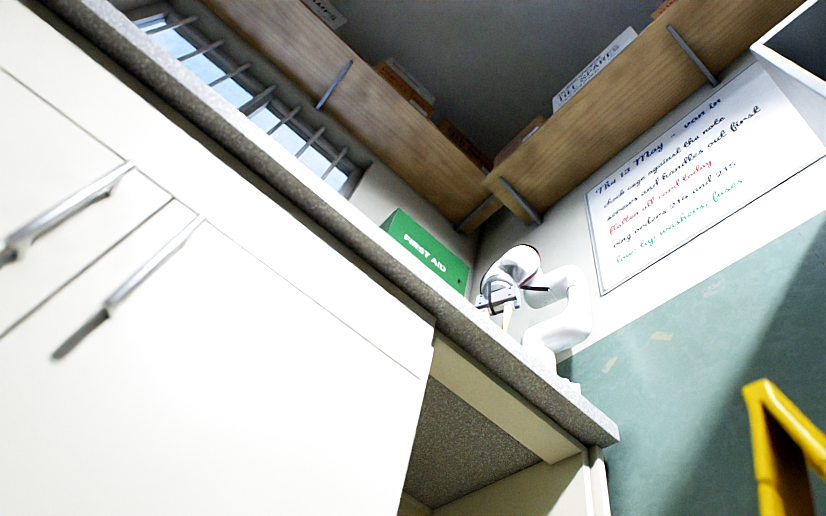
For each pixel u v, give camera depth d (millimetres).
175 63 712
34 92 582
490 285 1112
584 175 1896
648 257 1292
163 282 554
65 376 440
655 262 1262
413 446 1088
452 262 1833
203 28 1982
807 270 909
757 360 874
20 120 549
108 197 568
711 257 1121
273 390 570
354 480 574
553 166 1898
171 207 618
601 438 963
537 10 2219
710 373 933
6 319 435
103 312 490
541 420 936
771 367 846
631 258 1348
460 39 2345
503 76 2405
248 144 734
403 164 2225
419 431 1054
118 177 542
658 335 1098
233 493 479
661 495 856
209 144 725
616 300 1291
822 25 818
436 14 2302
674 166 1468
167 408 482
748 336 919
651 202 1443
